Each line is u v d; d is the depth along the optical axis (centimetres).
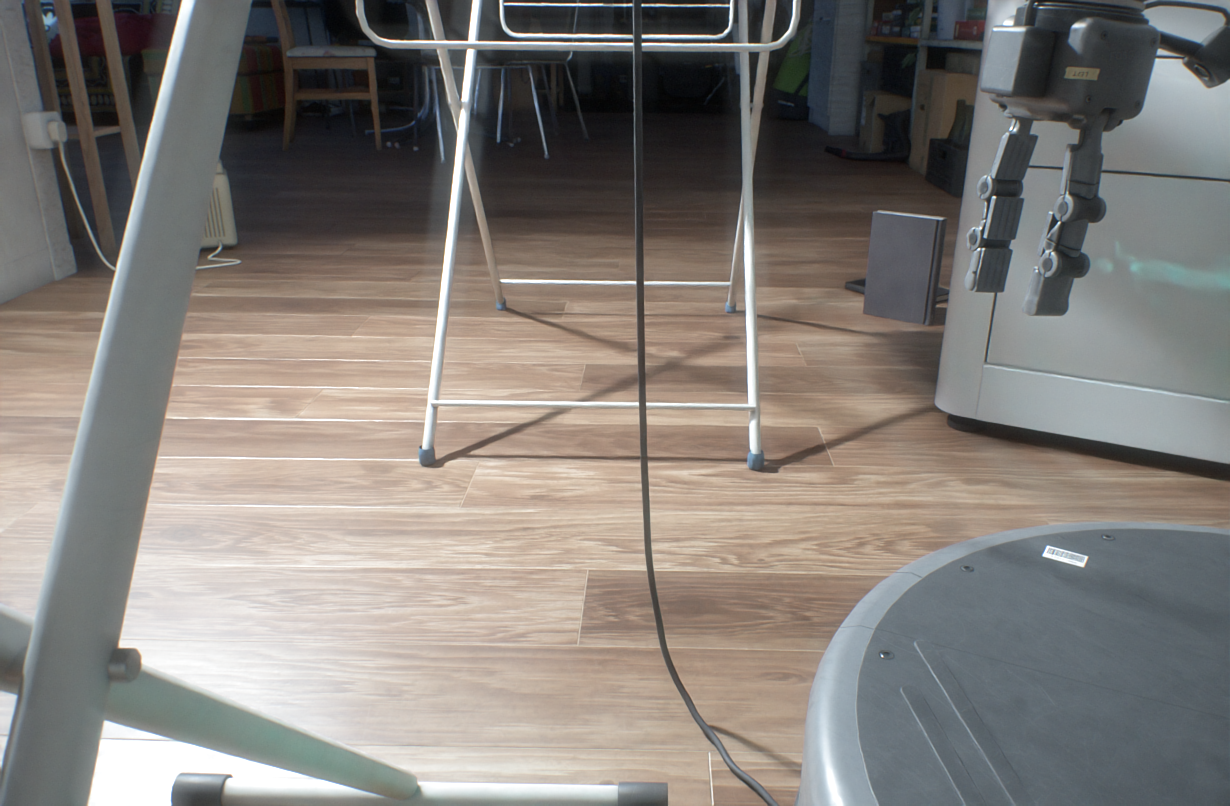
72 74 238.4
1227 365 126.3
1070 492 128.3
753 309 143.1
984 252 59.4
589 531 117.3
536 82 689.6
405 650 95.1
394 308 209.9
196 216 32.2
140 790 77.5
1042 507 124.2
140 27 563.9
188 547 113.6
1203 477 132.8
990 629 54.7
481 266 247.6
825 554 112.6
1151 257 126.4
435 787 74.7
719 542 115.0
